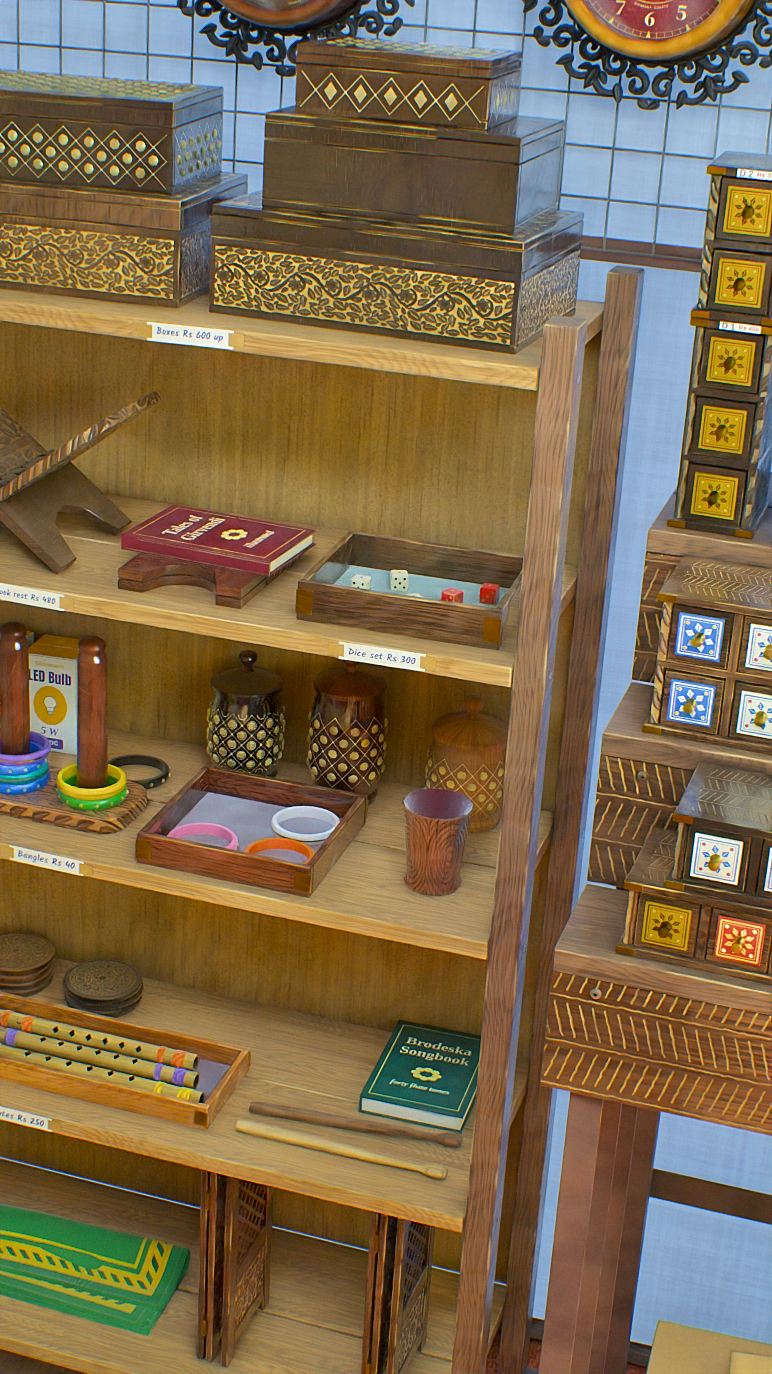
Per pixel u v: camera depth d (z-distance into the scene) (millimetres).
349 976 2388
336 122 1770
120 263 1864
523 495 2104
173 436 2204
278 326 1821
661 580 1832
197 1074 2252
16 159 1872
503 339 1766
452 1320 2415
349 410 2130
